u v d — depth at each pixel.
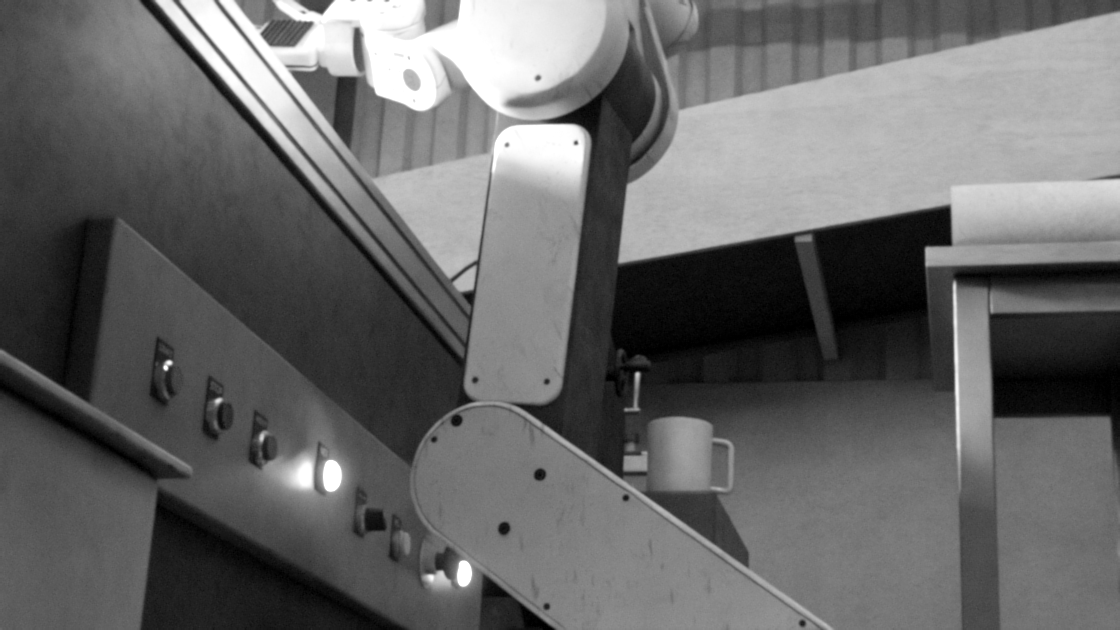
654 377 7.629
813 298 6.775
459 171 6.564
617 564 1.462
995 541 1.958
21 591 0.696
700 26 8.174
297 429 1.638
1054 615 6.968
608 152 1.681
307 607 1.723
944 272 2.058
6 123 1.194
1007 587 7.040
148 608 1.385
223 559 1.529
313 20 2.214
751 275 6.669
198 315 1.429
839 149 6.279
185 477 0.827
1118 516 2.331
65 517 0.731
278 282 1.669
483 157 6.562
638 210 6.364
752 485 7.387
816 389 7.464
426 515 1.531
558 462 1.508
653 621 1.437
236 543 1.536
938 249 2.049
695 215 6.312
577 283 1.611
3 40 1.193
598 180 1.655
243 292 1.586
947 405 7.326
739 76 8.037
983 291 2.053
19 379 0.684
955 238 2.165
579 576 1.469
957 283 2.062
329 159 1.799
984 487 1.980
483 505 1.517
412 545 1.974
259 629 1.603
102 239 1.292
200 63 1.510
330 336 1.804
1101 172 6.053
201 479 1.427
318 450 1.687
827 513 7.284
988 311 2.044
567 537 1.484
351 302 1.870
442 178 6.569
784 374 7.514
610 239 1.688
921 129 6.239
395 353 2.013
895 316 7.225
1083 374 2.397
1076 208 2.145
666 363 7.639
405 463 2.040
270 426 1.573
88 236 1.295
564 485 1.499
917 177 6.185
